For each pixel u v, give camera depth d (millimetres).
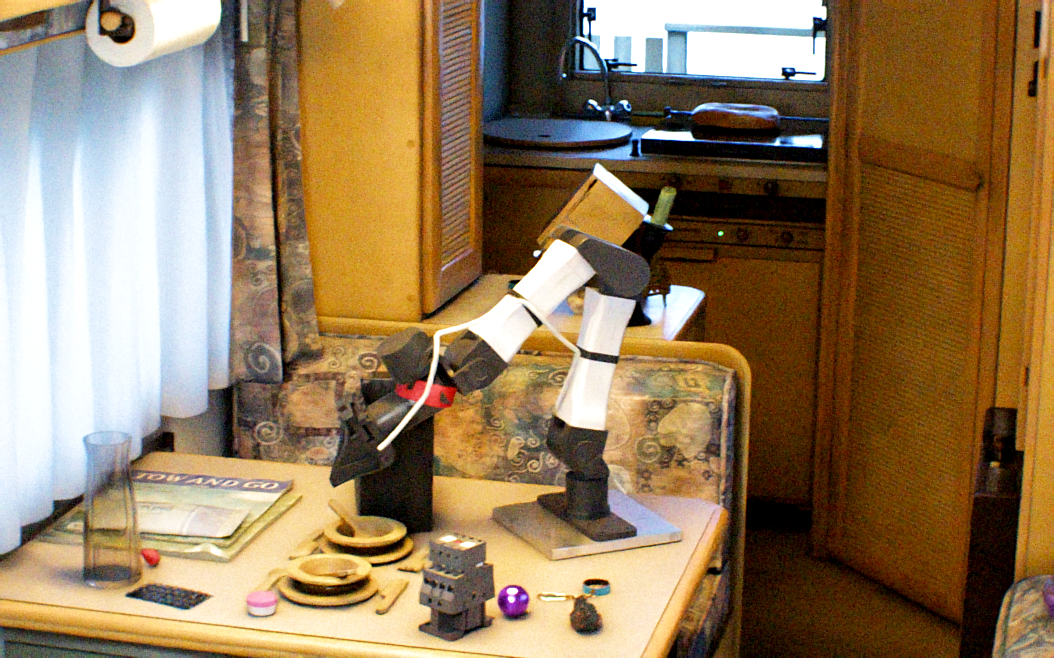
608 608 2935
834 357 5015
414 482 3199
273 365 3713
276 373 3715
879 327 4860
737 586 3922
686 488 3778
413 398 3065
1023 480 3764
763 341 5225
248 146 3649
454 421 3836
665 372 3771
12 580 2994
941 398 4688
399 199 3907
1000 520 3824
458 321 3994
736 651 3952
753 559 5142
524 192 5282
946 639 4660
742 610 4825
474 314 4046
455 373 3062
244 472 3482
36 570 3035
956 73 4519
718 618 3753
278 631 2839
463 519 3279
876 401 4904
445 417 3838
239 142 3657
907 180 4714
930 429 4737
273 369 3714
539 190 5272
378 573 3053
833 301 4992
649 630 2860
